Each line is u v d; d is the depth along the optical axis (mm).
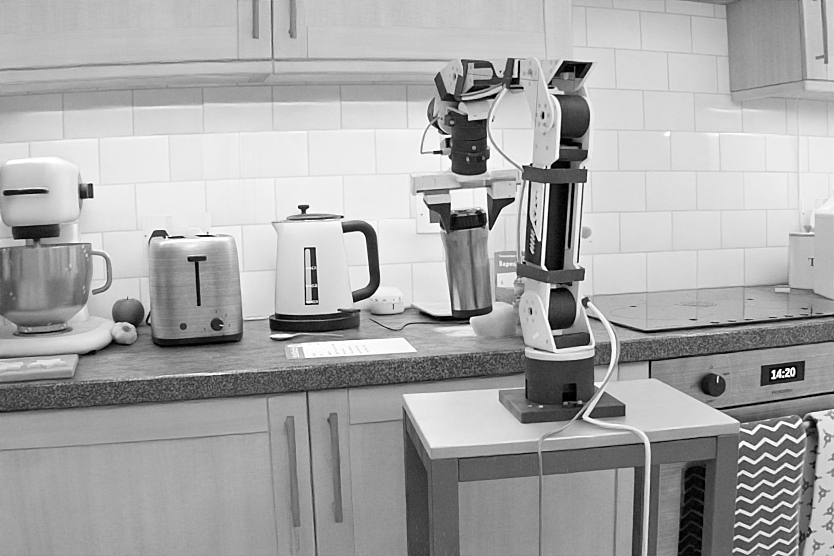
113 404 1299
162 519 1358
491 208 1448
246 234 1931
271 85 1914
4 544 1290
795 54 1960
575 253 1215
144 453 1341
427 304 1961
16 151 1775
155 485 1350
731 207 2263
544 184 1166
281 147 1933
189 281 1567
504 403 1248
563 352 1187
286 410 1391
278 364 1390
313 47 1621
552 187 1210
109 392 1293
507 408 1230
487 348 1485
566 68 1188
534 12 1738
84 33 1503
